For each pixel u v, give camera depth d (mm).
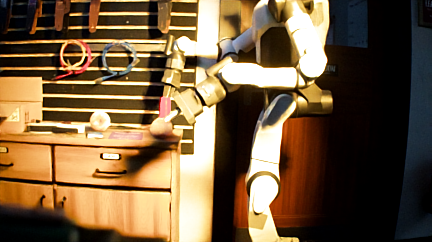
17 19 1811
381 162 2031
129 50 1845
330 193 2057
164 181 1470
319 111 1393
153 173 1466
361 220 2067
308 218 2052
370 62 1995
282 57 1332
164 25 1728
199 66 1888
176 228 1602
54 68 1855
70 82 1864
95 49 1837
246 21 1952
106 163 1456
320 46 1109
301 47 1134
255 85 1119
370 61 1995
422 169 1983
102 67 1851
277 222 2046
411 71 1933
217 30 1877
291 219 2048
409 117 1954
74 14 1837
